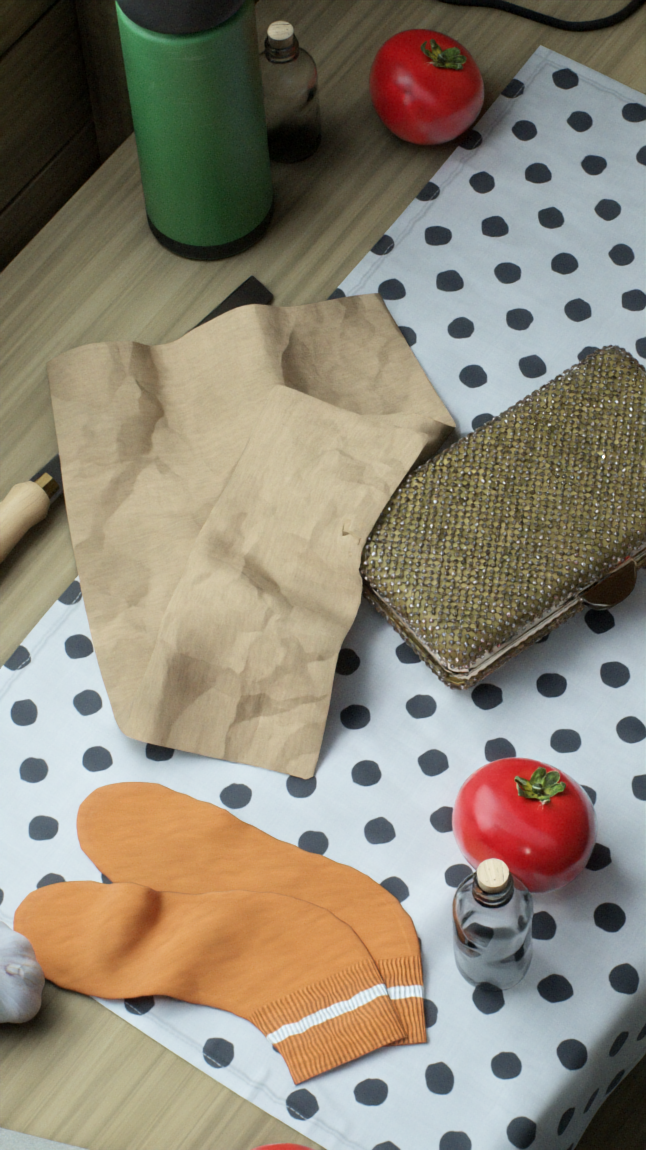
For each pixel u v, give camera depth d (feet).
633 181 5.743
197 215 5.531
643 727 5.083
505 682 5.136
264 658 5.055
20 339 5.561
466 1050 4.760
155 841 4.965
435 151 5.795
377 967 4.824
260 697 5.066
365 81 5.899
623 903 4.900
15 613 5.230
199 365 5.442
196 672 5.050
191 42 5.125
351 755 5.062
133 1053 4.766
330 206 5.723
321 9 6.010
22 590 5.256
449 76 5.667
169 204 5.528
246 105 5.343
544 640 5.181
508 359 5.513
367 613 5.216
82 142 6.023
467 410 5.451
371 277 5.623
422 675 5.146
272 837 4.970
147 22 5.095
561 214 5.700
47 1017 4.802
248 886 4.914
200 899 4.895
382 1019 4.774
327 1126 4.690
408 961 4.827
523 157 5.780
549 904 4.902
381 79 5.680
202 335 5.447
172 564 5.248
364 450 5.233
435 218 5.699
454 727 5.089
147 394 5.402
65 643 5.192
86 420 5.350
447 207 5.713
